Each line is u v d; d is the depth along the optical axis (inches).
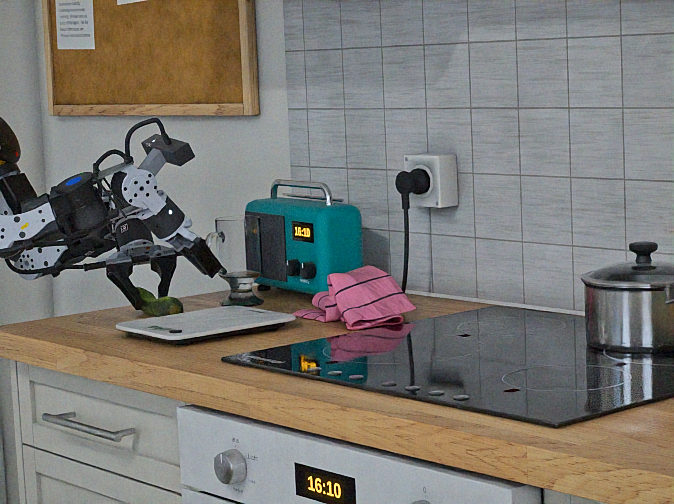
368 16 103.16
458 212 98.80
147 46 122.69
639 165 87.46
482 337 85.06
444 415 68.37
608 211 89.53
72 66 131.50
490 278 97.30
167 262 100.34
